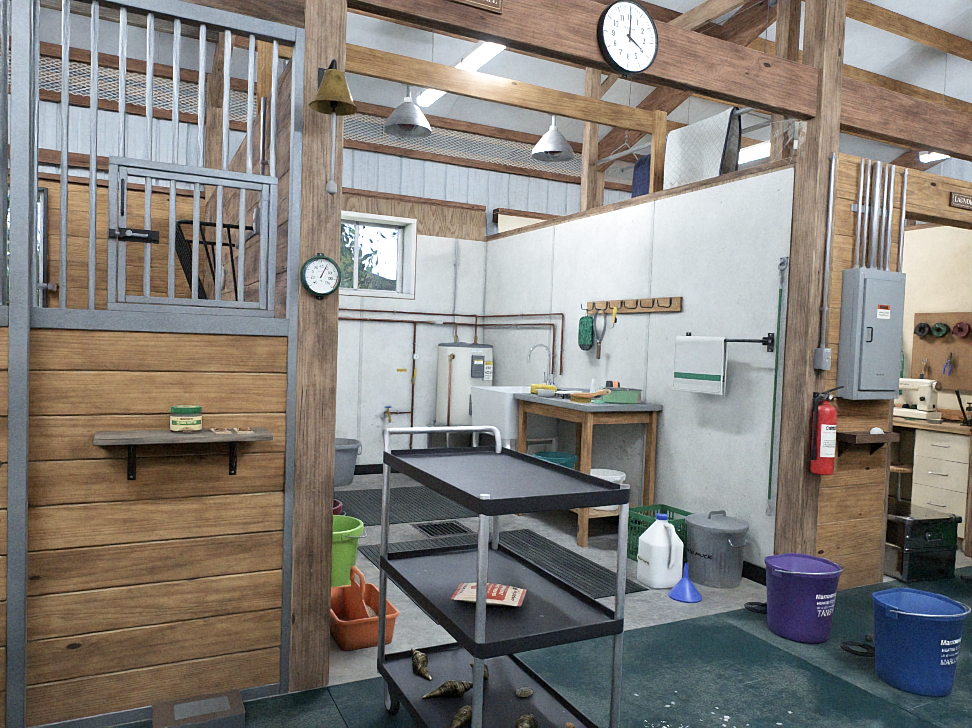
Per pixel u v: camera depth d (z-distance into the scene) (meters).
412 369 6.520
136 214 5.447
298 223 2.378
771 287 3.744
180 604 2.285
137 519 2.215
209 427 2.295
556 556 4.101
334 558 3.323
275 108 2.343
